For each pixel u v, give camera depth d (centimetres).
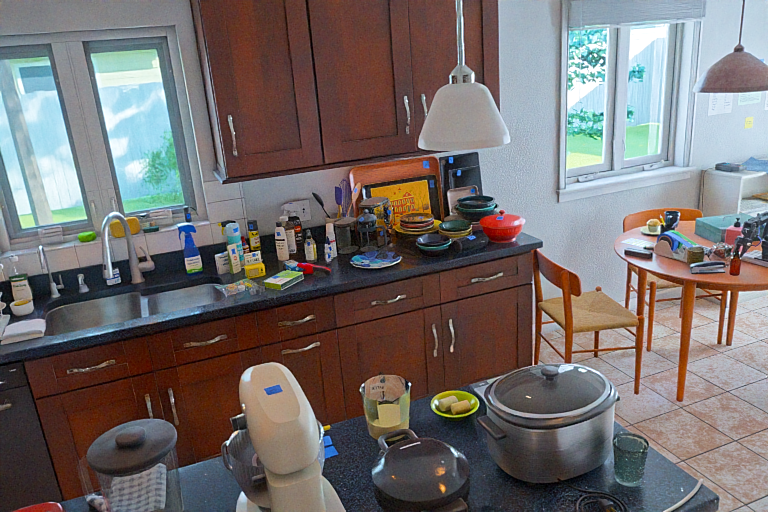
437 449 145.3
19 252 293.5
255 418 120.4
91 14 276.4
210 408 281.8
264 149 289.7
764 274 299.9
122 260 309.1
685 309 318.4
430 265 300.0
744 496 266.2
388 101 305.8
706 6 401.4
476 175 368.6
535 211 395.3
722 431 309.2
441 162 361.0
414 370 317.9
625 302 423.2
